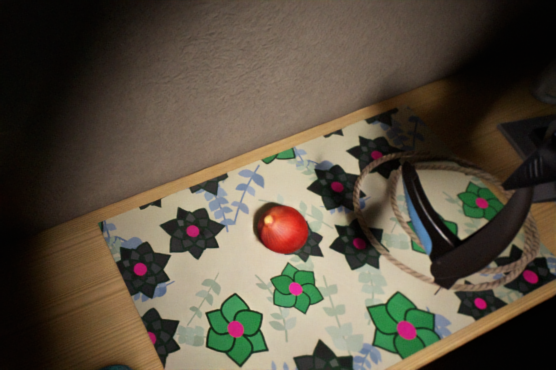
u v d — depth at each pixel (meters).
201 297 0.739
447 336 0.711
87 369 0.687
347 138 0.899
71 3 0.482
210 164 0.872
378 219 0.810
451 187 0.843
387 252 0.768
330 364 0.688
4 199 0.696
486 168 0.867
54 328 0.717
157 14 0.540
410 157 0.877
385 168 0.864
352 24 0.711
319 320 0.721
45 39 0.504
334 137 0.901
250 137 0.854
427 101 0.951
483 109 0.940
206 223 0.806
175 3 0.539
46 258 0.776
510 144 0.893
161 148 0.762
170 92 0.660
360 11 0.694
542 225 0.807
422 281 0.753
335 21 0.688
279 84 0.757
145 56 0.585
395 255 0.776
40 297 0.742
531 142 0.885
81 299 0.740
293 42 0.686
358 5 0.681
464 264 0.474
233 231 0.798
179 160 0.815
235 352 0.696
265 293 0.743
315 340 0.705
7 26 0.473
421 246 0.778
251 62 0.682
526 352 1.466
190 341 0.705
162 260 0.771
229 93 0.720
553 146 0.406
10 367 0.688
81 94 0.591
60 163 0.684
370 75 0.857
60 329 0.716
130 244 0.786
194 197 0.833
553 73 0.910
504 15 0.887
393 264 0.765
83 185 0.753
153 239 0.791
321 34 0.699
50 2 0.472
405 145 0.891
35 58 0.518
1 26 0.470
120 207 0.825
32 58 0.517
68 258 0.776
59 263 0.772
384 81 0.897
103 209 0.823
